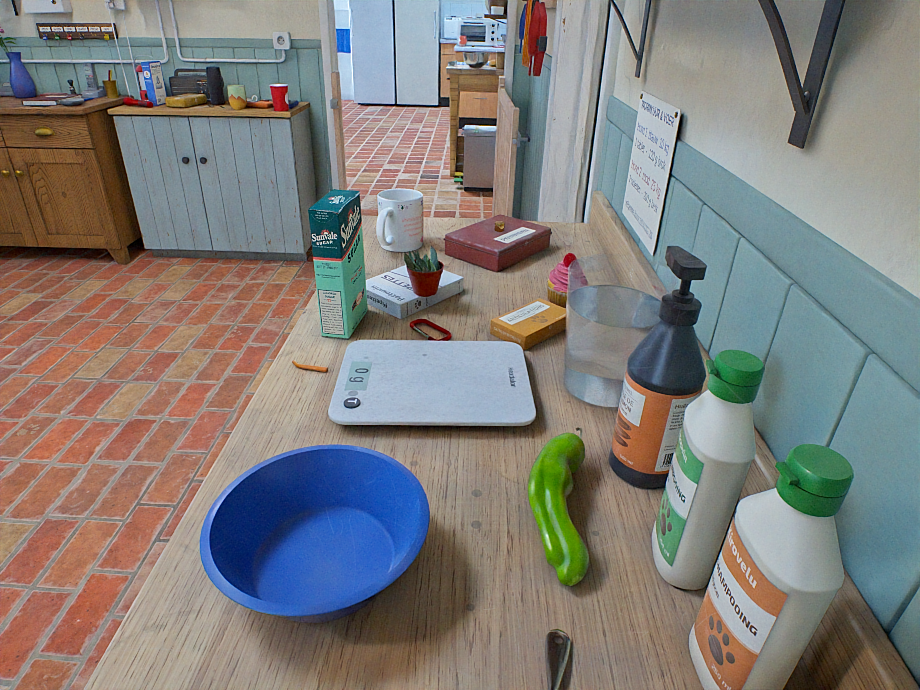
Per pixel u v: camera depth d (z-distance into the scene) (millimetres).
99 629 1318
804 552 300
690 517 417
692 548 428
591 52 1959
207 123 2862
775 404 493
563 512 482
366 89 8364
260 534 478
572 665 396
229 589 382
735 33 609
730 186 596
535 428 623
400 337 787
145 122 2868
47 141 2828
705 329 649
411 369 685
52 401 2069
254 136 2888
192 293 2875
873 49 391
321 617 404
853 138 411
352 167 5204
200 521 498
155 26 2981
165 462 1815
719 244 620
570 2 1898
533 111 2806
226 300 2816
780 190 512
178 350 2400
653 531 488
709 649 373
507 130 2559
